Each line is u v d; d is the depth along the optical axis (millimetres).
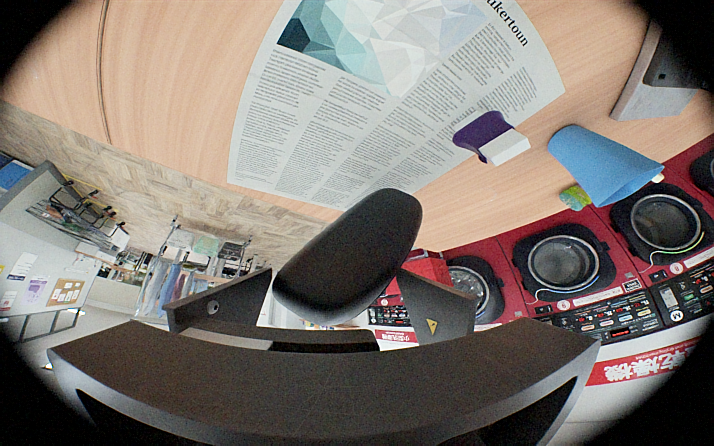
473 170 177
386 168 174
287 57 74
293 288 81
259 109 106
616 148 64
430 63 79
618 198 81
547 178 187
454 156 158
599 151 75
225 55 65
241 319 57
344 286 85
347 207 241
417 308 74
